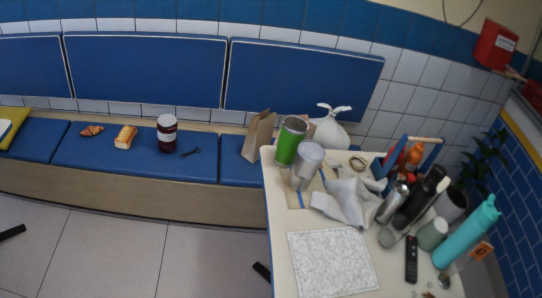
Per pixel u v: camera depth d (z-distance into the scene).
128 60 1.504
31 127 1.698
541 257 0.569
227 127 1.694
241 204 1.441
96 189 1.584
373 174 0.916
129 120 1.785
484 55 0.912
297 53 1.288
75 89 1.689
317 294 0.637
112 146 1.545
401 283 0.601
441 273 0.577
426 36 1.073
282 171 0.976
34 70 1.654
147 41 1.415
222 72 1.444
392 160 0.803
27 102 1.908
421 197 0.630
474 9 0.874
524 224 0.779
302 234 0.781
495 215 0.414
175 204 1.536
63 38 1.485
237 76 1.440
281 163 0.974
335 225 0.791
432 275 0.586
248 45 1.322
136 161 1.457
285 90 1.429
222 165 1.408
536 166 0.751
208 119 1.718
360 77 1.275
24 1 1.438
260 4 1.237
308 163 0.812
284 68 1.354
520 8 0.712
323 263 0.701
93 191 1.602
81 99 1.728
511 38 0.761
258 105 1.521
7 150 1.557
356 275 0.653
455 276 0.554
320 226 0.797
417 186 0.647
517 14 0.742
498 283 0.870
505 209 0.978
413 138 0.734
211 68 1.442
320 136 1.266
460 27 0.966
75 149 1.541
